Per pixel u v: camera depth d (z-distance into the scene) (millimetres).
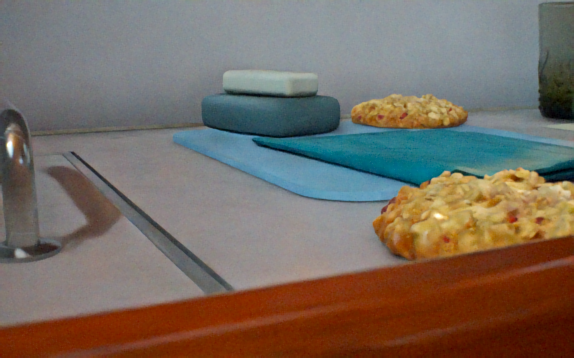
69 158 395
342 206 278
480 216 193
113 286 186
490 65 670
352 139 406
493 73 673
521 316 83
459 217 198
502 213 191
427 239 196
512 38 676
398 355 75
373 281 82
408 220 208
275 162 356
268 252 217
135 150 427
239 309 74
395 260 208
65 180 333
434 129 481
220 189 311
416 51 630
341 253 215
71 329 68
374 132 455
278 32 569
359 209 273
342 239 231
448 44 644
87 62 508
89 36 505
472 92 666
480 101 672
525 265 88
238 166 358
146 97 532
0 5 475
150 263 206
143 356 65
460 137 415
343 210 271
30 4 484
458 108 523
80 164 375
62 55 500
